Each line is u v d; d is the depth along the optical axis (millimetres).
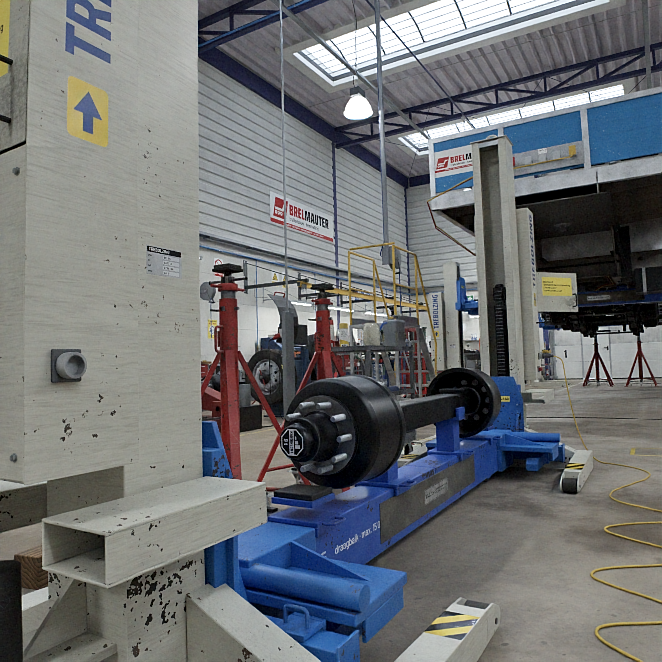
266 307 14152
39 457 861
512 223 4205
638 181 5650
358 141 17082
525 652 1482
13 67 901
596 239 7872
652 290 7515
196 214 1306
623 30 12634
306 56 13808
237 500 1102
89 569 905
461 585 1952
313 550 1682
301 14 11775
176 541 960
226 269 2733
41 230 885
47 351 883
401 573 1502
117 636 1085
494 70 14458
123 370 1008
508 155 4234
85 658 1024
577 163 5630
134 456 1017
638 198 6130
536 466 3502
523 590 1888
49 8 914
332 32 12440
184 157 1282
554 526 2597
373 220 19806
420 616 1723
